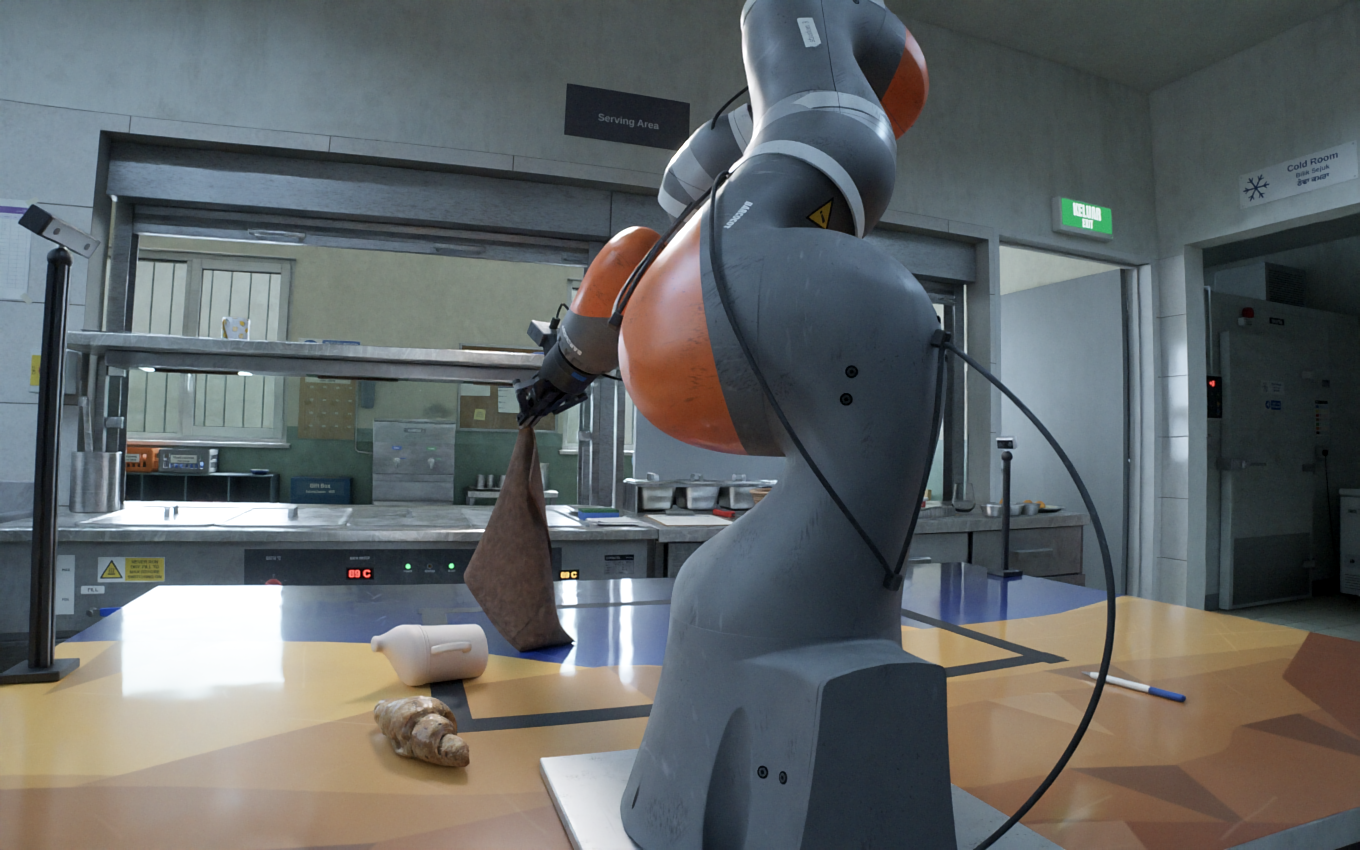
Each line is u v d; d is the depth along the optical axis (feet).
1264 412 17.428
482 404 17.956
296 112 7.691
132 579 5.586
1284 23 10.006
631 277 2.561
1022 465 14.592
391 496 16.123
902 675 1.507
